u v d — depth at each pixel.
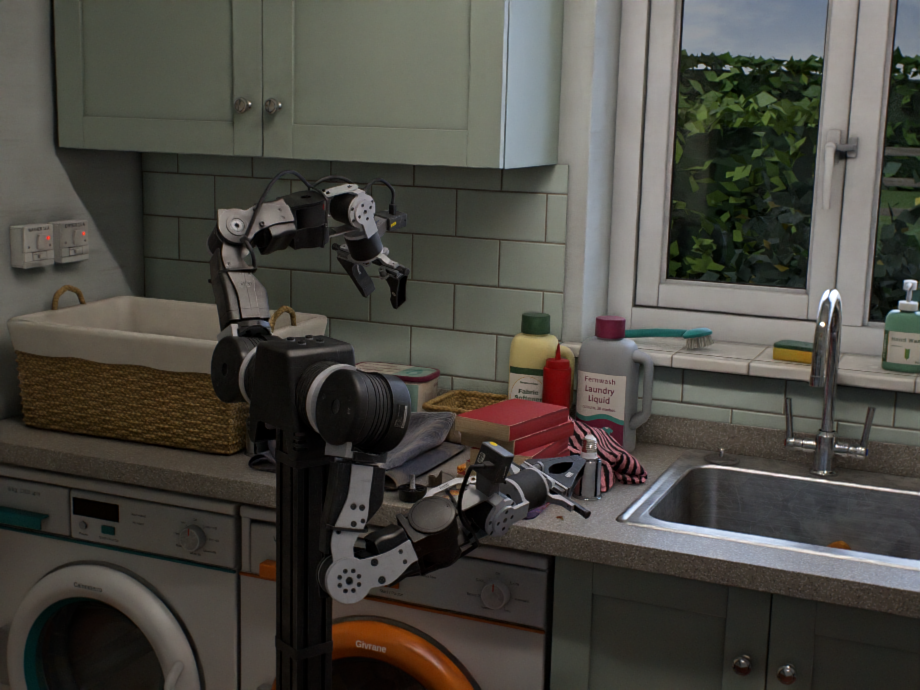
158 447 2.475
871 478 2.382
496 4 2.269
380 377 1.705
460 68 2.324
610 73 2.641
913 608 1.838
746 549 1.986
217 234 1.970
